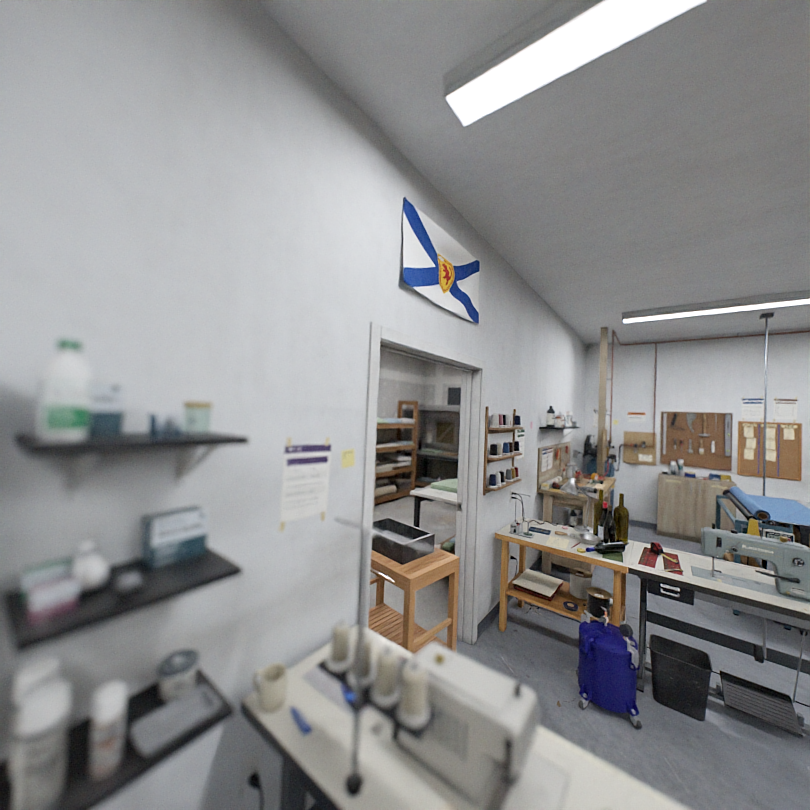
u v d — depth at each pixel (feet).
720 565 7.336
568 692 6.872
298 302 4.149
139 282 2.891
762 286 10.521
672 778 5.291
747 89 4.386
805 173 5.789
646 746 5.796
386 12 3.702
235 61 3.496
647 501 17.705
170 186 3.059
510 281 9.808
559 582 8.994
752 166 5.682
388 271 5.485
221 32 3.382
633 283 10.695
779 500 12.112
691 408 16.812
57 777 2.112
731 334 16.060
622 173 5.965
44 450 1.919
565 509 16.028
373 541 7.296
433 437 24.671
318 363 4.406
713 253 8.618
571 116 4.882
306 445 4.273
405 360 24.336
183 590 2.494
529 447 11.496
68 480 2.451
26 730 2.016
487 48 3.994
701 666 6.744
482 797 2.729
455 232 7.202
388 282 5.490
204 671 3.363
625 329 16.093
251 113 3.640
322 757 2.952
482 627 8.657
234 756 3.619
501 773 2.919
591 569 11.338
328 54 4.166
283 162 3.953
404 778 2.810
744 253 8.555
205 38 3.267
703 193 6.395
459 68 4.215
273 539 3.938
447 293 6.965
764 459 12.904
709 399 16.427
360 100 4.767
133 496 2.885
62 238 2.518
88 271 2.635
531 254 9.066
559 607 8.067
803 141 5.146
